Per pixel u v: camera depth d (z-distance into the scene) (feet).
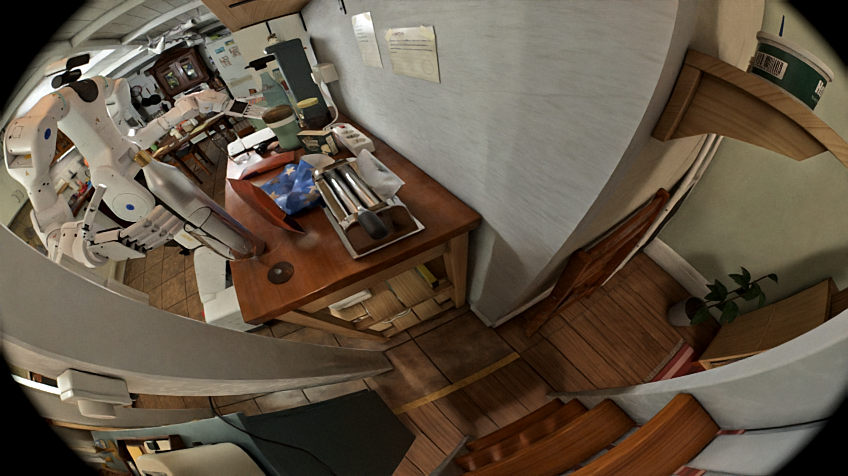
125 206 1.356
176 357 0.568
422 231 1.544
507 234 1.471
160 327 0.597
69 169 3.423
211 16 3.364
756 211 1.903
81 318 0.256
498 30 0.546
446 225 1.560
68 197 3.442
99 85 0.595
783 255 1.610
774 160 1.342
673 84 0.386
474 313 3.887
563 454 0.841
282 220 1.372
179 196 0.875
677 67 0.326
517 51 0.574
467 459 1.349
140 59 3.689
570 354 3.255
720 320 1.965
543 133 0.765
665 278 3.839
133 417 0.962
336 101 2.855
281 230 1.645
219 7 0.548
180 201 0.892
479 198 1.480
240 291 1.338
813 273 1.084
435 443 2.480
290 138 2.323
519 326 3.670
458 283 2.732
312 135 1.999
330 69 2.001
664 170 1.225
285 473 0.639
